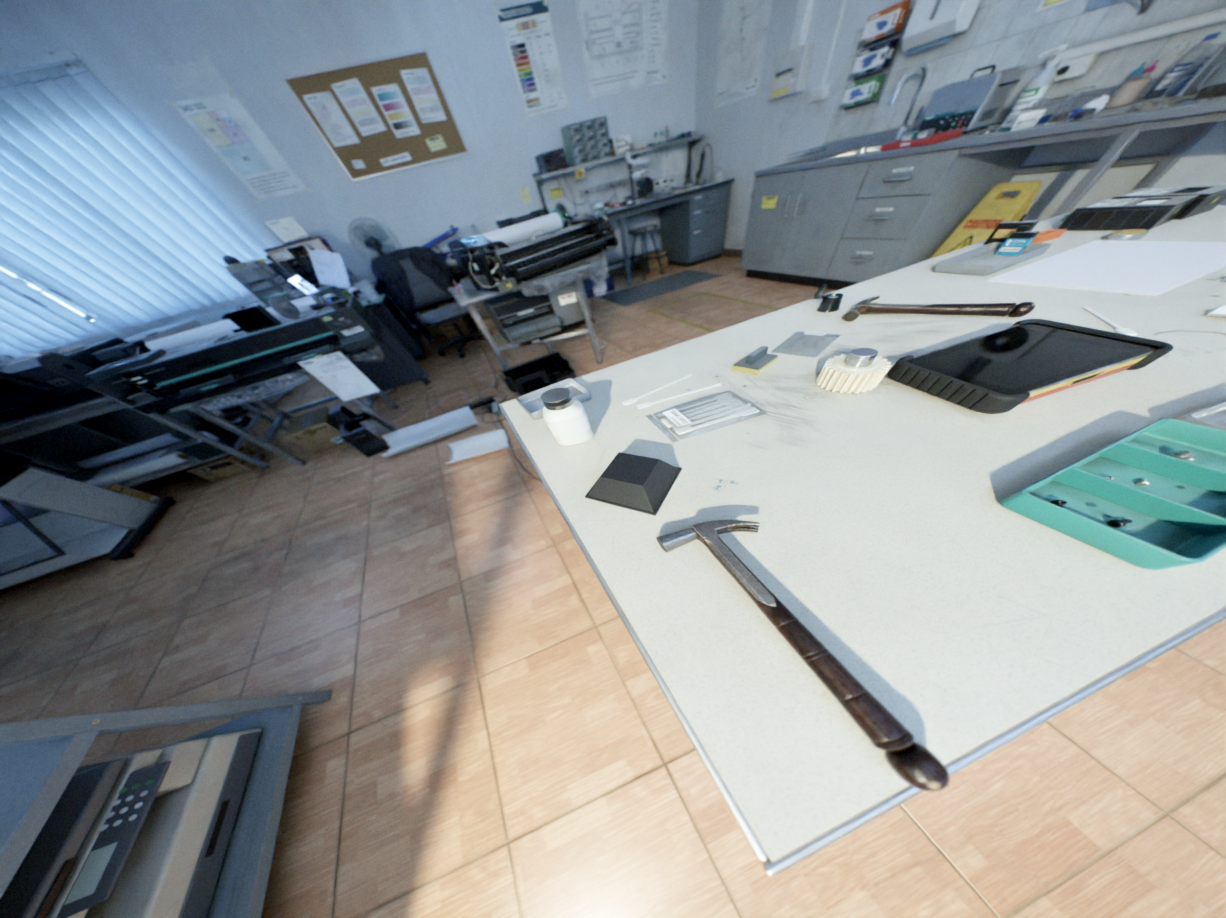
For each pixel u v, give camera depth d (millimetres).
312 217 2778
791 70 2305
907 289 633
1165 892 504
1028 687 199
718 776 197
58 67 1927
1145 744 612
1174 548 234
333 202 2753
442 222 3111
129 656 1210
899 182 1787
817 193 2147
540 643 960
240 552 1529
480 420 2020
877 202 1913
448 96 2533
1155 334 406
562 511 379
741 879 587
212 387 1436
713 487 361
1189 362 363
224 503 1878
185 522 1810
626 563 313
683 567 299
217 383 1438
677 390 524
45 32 1840
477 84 2538
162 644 1222
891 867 567
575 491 399
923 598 244
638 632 265
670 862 617
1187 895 499
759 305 2508
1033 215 1821
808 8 2091
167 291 2766
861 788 182
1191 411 317
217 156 2368
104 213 2356
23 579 1518
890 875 561
